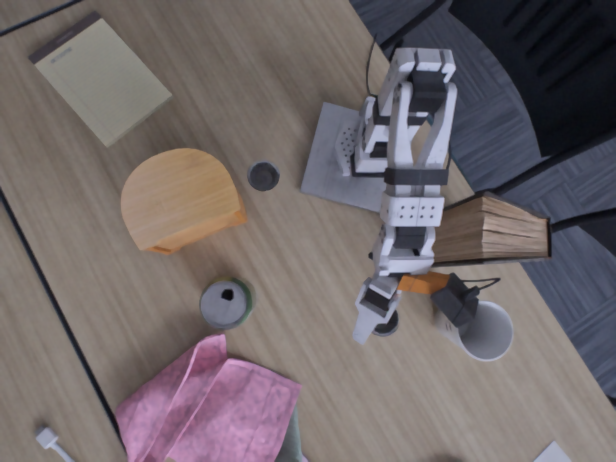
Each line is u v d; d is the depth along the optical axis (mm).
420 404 497
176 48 553
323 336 502
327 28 577
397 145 292
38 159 512
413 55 277
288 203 528
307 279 512
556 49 634
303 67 563
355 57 572
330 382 493
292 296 507
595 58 572
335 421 485
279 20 573
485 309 464
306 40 571
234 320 382
